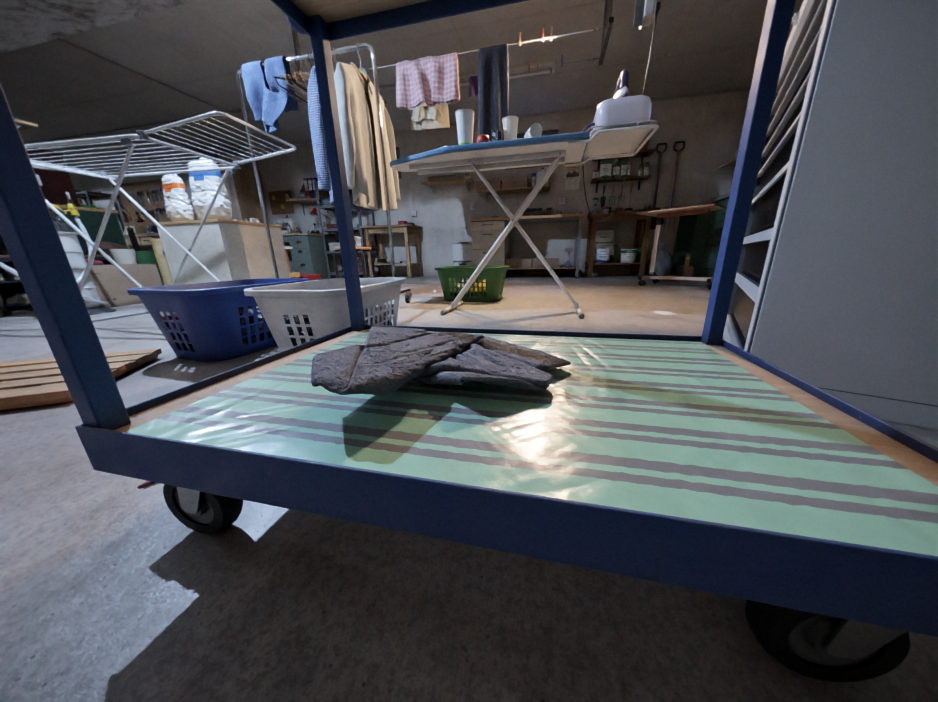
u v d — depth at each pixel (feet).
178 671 0.894
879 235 1.926
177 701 0.833
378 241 18.552
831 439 0.944
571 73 11.484
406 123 15.499
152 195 21.282
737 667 0.878
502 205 5.913
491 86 7.634
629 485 0.775
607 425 1.046
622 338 2.111
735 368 1.525
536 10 8.474
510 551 0.764
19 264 0.903
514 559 1.203
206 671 0.893
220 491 0.967
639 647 0.927
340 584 1.124
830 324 2.142
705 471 0.819
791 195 2.098
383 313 3.811
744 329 3.428
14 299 7.921
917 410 2.011
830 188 1.993
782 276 2.220
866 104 1.834
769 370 1.487
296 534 1.332
